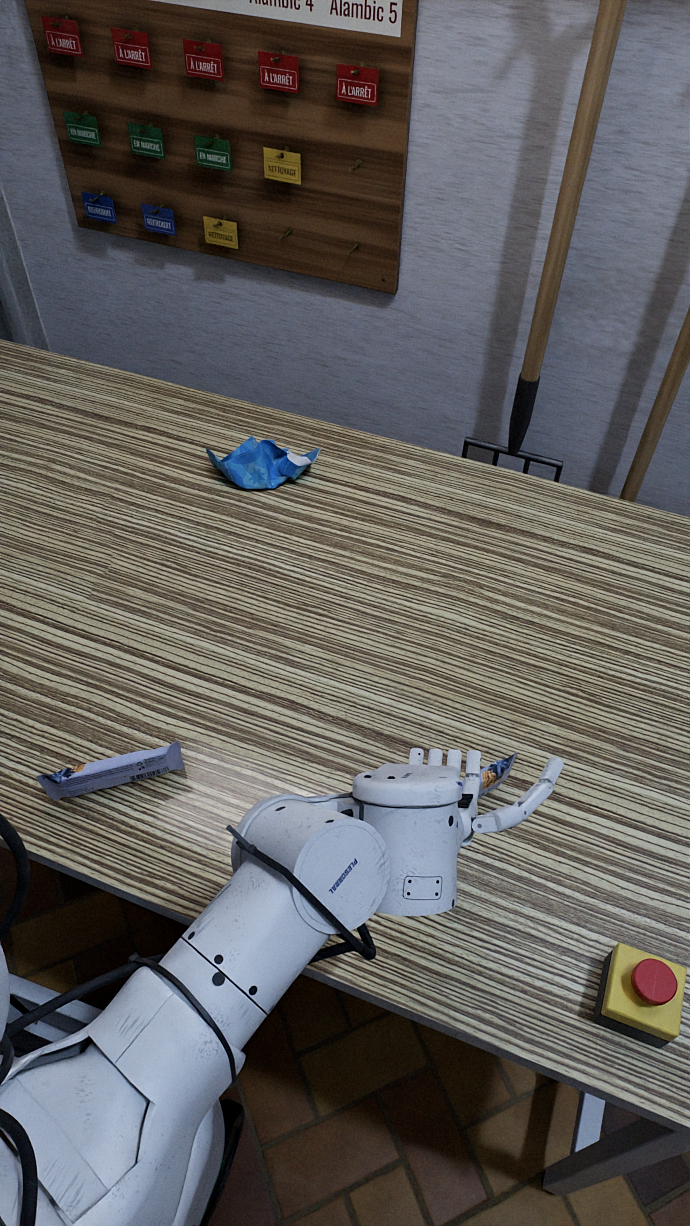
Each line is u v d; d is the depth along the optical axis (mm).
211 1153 1057
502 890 885
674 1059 781
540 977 827
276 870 519
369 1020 1484
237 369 1800
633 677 1074
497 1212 1304
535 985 822
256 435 1383
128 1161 442
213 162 1424
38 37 1399
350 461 1345
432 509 1274
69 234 1698
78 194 1598
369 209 1405
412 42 1198
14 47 1447
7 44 1447
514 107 1225
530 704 1043
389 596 1155
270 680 1057
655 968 759
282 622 1120
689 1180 1339
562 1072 772
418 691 1052
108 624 1110
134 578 1166
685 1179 1339
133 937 1568
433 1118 1385
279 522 1247
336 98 1272
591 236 1320
